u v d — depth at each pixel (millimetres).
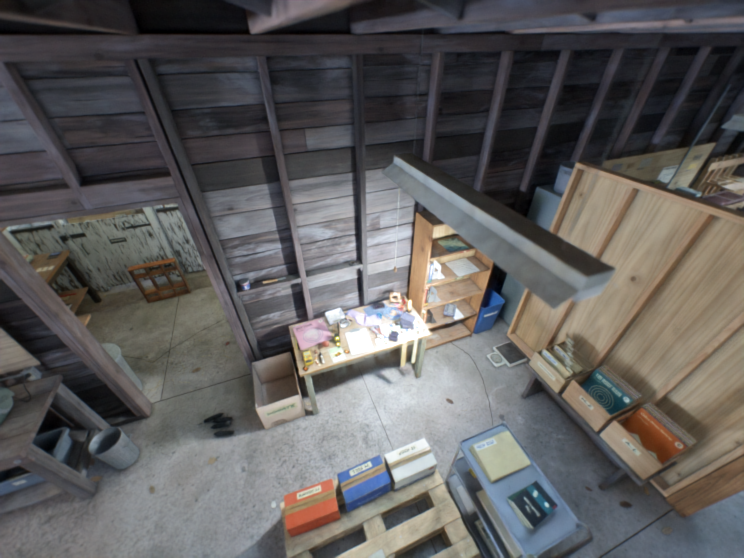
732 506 2458
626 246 2426
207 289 4716
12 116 1606
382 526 2165
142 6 1546
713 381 2107
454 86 2352
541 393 3265
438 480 2370
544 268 894
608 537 2312
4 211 1746
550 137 2980
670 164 3779
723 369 2042
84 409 2680
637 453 2196
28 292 2032
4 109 1582
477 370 3502
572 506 2468
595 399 2613
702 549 2252
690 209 2009
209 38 1632
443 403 3185
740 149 4340
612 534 2325
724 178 4288
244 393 3300
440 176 1389
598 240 2622
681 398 2313
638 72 2905
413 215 2935
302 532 2112
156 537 2337
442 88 2328
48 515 2454
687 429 2324
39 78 1582
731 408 2050
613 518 2403
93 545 2303
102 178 1897
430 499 2412
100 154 1827
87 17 983
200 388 3352
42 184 1811
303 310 3138
